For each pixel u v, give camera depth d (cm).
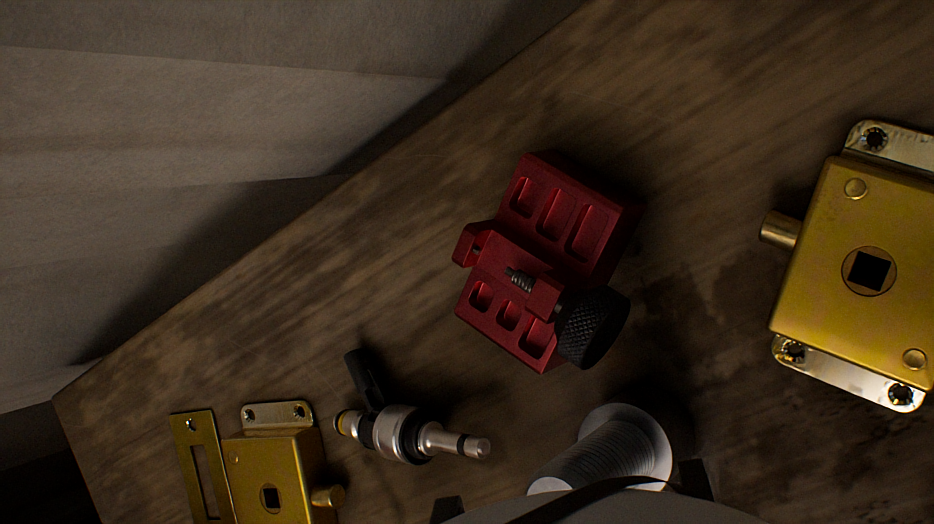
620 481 11.7
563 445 29.5
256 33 23.2
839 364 24.3
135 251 44.4
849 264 22.7
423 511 33.1
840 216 22.6
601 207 25.4
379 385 32.3
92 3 19.0
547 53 27.9
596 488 11.5
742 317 25.7
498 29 32.2
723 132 25.3
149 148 25.8
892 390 23.8
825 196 22.7
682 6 25.4
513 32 33.2
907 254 21.9
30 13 18.1
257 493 35.7
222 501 38.9
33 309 41.6
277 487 35.0
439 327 31.5
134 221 40.5
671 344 27.0
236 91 24.9
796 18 23.9
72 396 44.0
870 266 23.7
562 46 27.6
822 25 23.6
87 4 18.9
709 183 25.7
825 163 22.7
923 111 22.6
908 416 23.7
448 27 29.7
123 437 42.2
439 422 31.0
